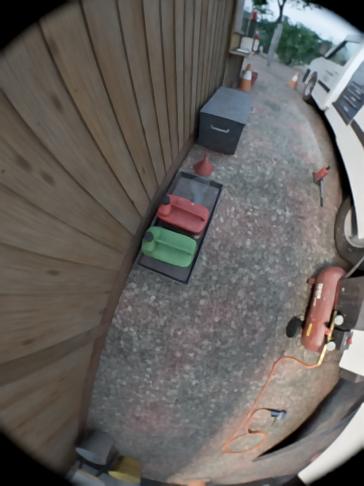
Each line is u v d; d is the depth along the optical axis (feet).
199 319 2.693
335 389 1.917
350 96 1.995
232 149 3.438
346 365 1.246
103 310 2.168
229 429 1.859
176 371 2.386
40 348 0.814
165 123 1.905
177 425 1.919
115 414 1.896
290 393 2.118
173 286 2.845
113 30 0.300
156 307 2.734
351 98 1.989
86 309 1.636
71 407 1.192
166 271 2.894
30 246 0.708
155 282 2.856
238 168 3.614
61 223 0.981
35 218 0.710
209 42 1.351
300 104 5.505
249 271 2.951
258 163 3.709
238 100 2.936
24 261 0.679
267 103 4.939
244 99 2.984
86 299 1.616
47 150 0.605
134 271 2.899
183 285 2.688
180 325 2.654
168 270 2.900
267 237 3.147
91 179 1.129
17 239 0.587
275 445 1.400
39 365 0.749
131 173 1.732
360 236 1.962
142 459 1.265
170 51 0.935
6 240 0.498
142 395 2.168
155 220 2.992
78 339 1.513
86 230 1.310
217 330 2.640
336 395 1.812
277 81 6.598
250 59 9.076
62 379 1.110
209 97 3.131
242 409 2.071
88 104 0.682
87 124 0.786
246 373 2.368
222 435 1.788
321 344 1.647
